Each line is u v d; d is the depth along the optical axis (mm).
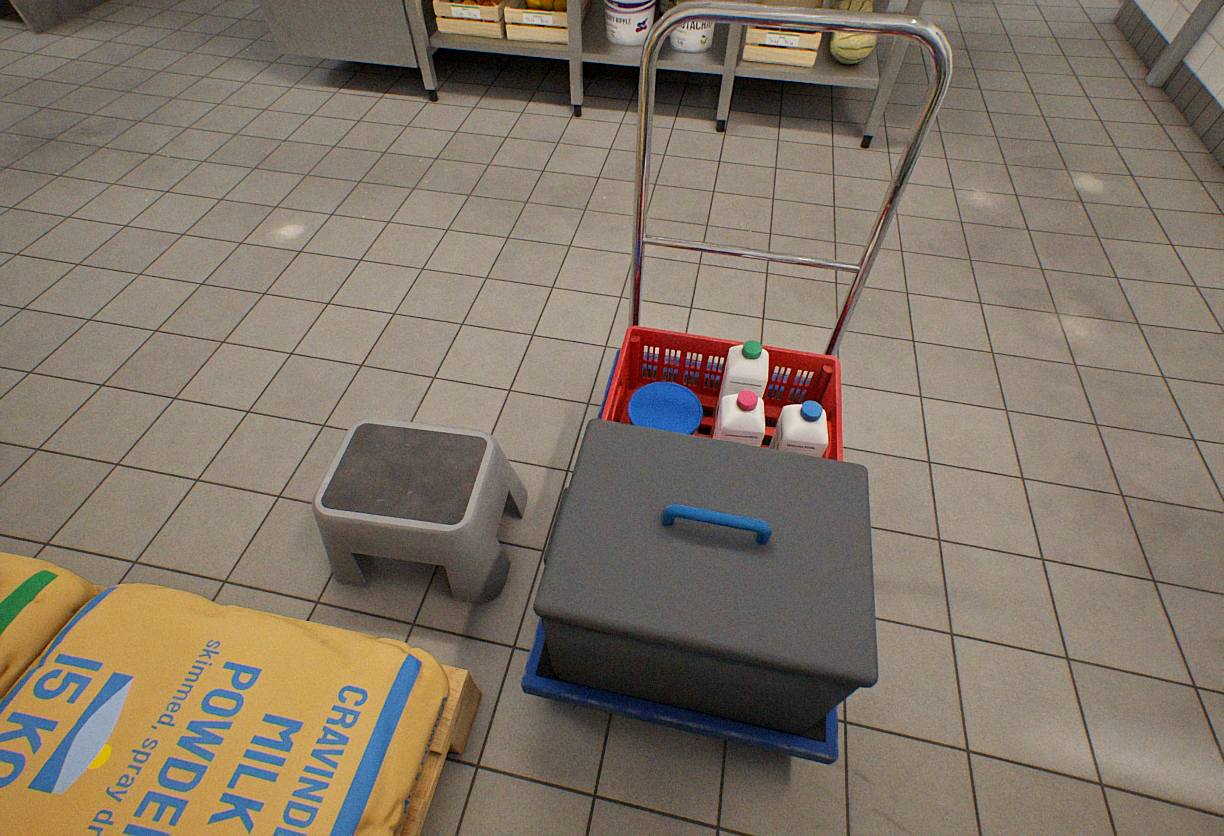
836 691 710
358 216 1978
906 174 915
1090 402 1500
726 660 716
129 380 1542
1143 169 2147
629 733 1047
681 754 1028
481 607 1183
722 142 2269
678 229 1934
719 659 717
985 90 2528
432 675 877
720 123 2286
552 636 781
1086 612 1178
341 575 1190
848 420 1464
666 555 758
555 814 976
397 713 826
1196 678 1108
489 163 2177
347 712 811
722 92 2195
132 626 883
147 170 2143
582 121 2367
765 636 697
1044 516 1306
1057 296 1741
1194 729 1058
